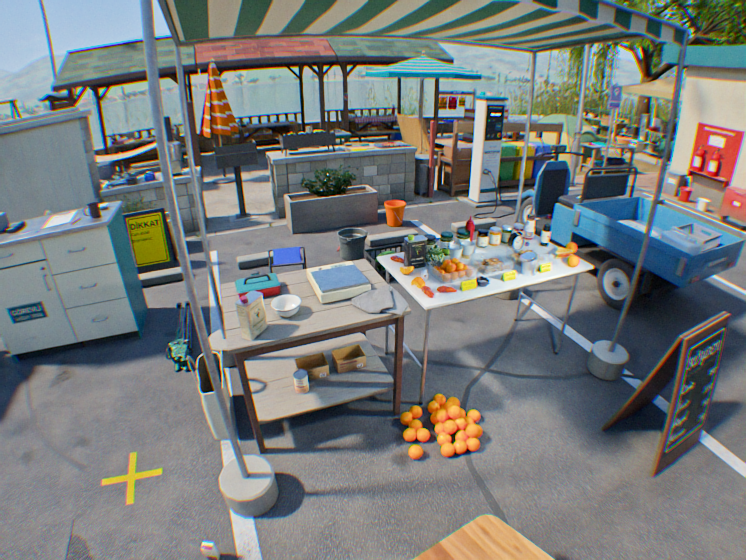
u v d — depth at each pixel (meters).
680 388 1.573
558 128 6.227
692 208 5.983
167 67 6.806
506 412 2.209
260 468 1.713
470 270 2.135
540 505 1.661
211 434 2.069
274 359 2.328
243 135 8.985
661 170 1.849
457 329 2.962
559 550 1.449
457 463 1.912
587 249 3.693
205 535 1.538
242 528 1.585
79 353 2.653
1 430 1.922
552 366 2.550
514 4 1.410
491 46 2.382
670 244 2.648
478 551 1.059
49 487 1.639
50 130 3.879
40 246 2.255
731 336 2.712
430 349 2.754
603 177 3.430
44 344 2.525
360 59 8.132
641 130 11.281
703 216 5.601
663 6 11.021
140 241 3.666
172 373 2.510
